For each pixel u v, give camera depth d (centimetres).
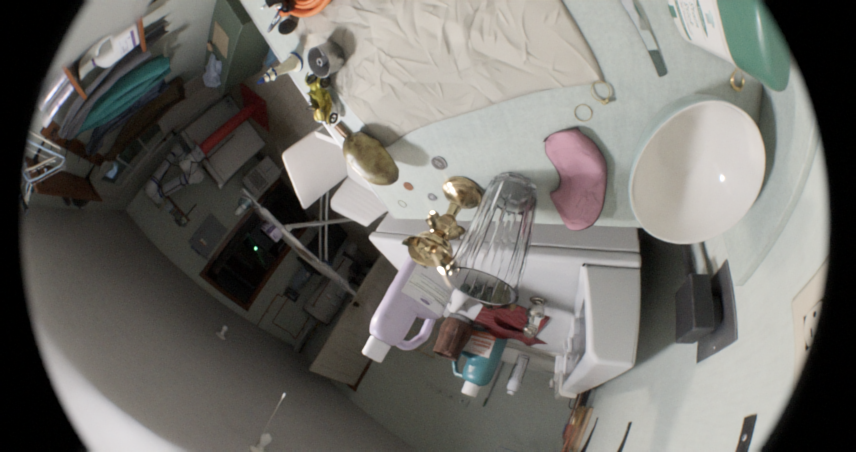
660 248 40.2
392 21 17.9
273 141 241.8
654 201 15.6
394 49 20.7
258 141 242.3
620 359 19.9
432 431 180.2
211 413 58.8
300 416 127.3
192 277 210.3
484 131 24.6
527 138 22.6
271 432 83.2
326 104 29.8
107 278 46.2
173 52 58.5
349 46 22.1
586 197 22.0
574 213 24.0
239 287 436.2
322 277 388.2
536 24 13.1
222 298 245.7
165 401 36.7
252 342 209.7
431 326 53.6
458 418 181.9
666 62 8.6
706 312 12.4
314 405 164.2
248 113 191.9
